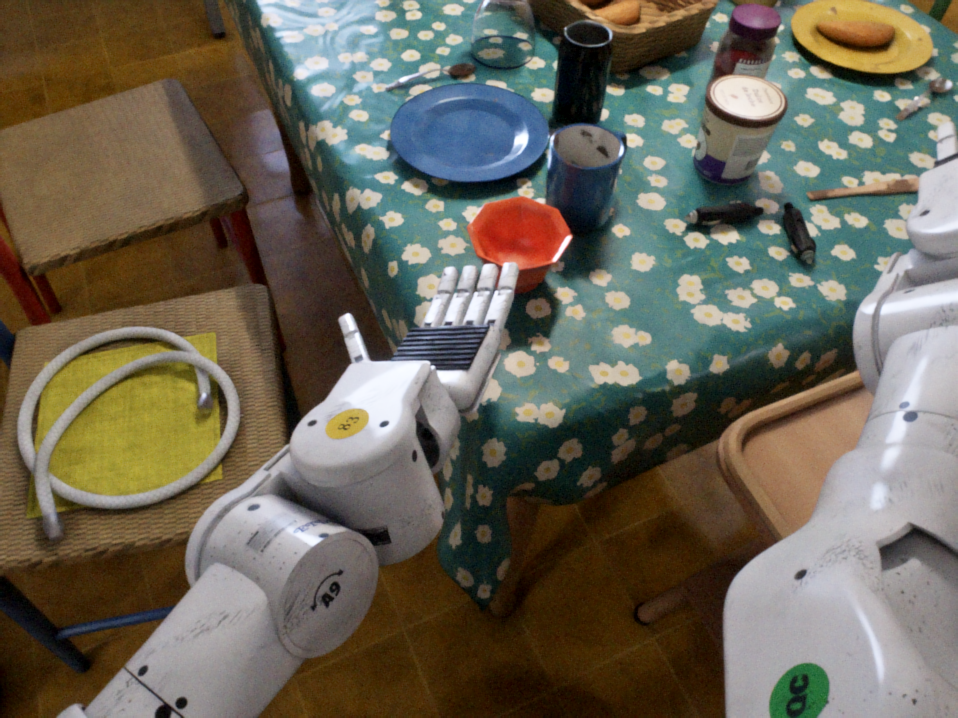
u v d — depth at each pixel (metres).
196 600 0.422
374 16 1.119
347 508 0.466
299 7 1.128
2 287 1.788
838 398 0.734
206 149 1.395
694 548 1.430
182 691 0.385
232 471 0.996
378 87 1.011
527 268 0.729
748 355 0.752
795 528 0.651
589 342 0.756
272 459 0.496
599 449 0.729
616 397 0.711
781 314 0.777
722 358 0.744
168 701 0.381
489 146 0.932
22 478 0.984
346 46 1.069
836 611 0.315
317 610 0.431
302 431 0.480
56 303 1.726
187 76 2.319
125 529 0.945
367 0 1.146
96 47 2.405
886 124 0.985
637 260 0.827
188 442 1.020
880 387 0.450
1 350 1.119
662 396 0.726
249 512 0.457
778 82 1.038
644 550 1.426
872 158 0.942
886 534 0.354
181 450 1.013
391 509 0.471
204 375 1.067
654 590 1.380
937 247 0.484
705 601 1.061
